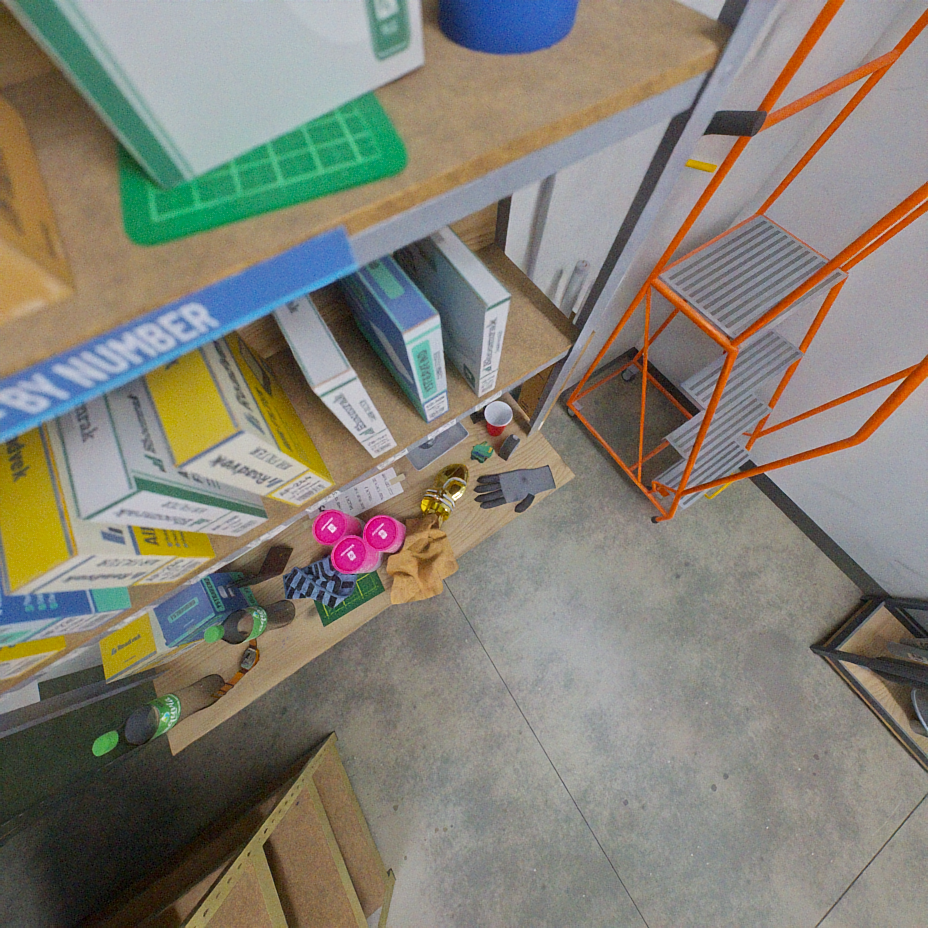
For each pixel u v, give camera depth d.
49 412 0.172
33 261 0.147
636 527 1.724
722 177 0.746
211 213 0.176
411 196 0.190
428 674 1.520
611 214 0.779
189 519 0.348
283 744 1.442
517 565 1.674
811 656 1.507
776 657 1.509
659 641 1.543
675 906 1.242
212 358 0.305
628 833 1.315
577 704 1.466
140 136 0.162
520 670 1.516
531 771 1.390
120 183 0.187
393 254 0.504
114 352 0.167
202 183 0.185
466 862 1.298
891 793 1.338
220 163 0.189
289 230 0.175
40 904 1.286
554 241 0.739
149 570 0.369
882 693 1.406
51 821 1.372
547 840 1.314
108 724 1.170
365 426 0.390
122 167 0.192
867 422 0.756
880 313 1.061
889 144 0.884
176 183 0.183
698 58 0.225
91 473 0.273
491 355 0.418
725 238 1.062
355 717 1.470
